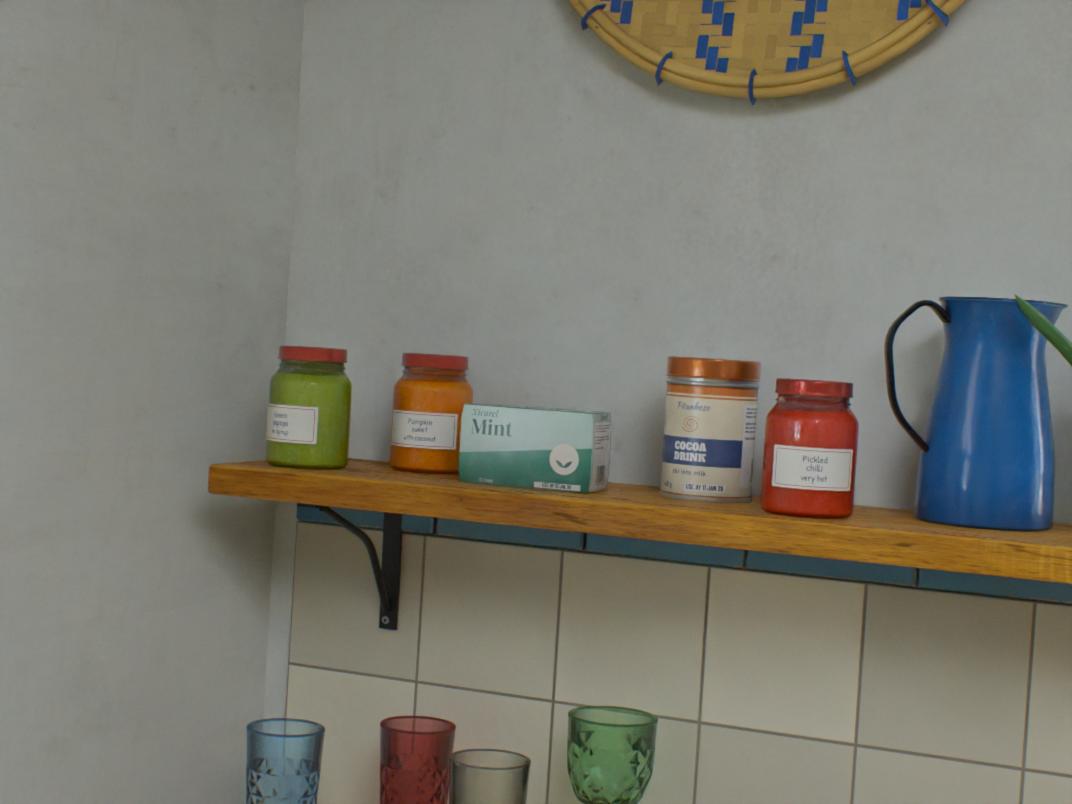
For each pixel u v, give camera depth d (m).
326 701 1.824
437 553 1.775
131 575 1.624
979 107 1.578
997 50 1.572
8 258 1.436
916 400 1.600
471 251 1.768
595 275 1.717
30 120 1.449
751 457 1.569
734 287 1.664
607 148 1.712
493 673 1.752
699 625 1.671
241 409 1.779
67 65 1.488
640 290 1.700
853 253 1.621
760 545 1.429
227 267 1.738
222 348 1.739
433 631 1.777
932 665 1.588
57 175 1.486
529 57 1.743
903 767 1.598
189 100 1.658
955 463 1.455
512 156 1.750
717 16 1.653
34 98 1.452
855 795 1.615
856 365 1.620
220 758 1.788
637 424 1.701
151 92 1.601
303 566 1.834
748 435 1.560
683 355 1.684
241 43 1.734
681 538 1.454
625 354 1.706
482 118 1.763
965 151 1.582
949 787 1.582
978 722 1.573
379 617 1.797
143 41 1.585
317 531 1.827
